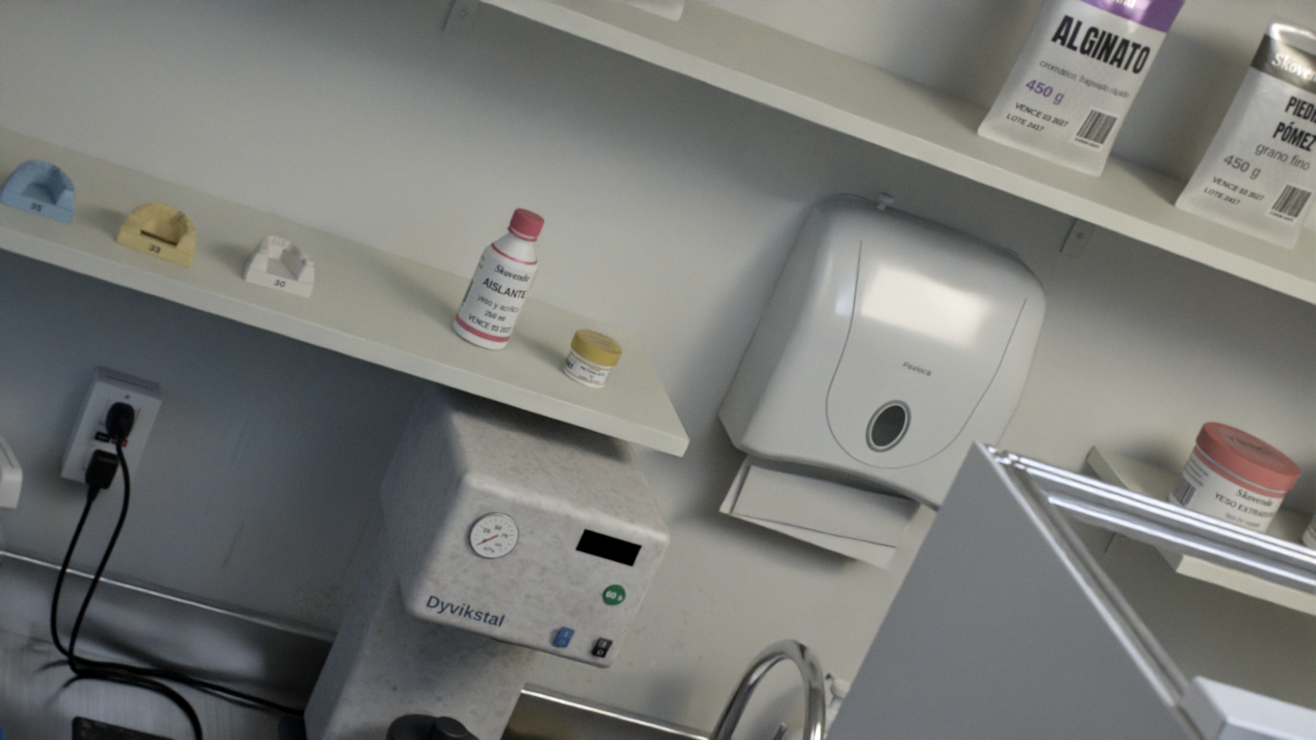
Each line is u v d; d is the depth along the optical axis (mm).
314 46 2532
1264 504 2745
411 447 2542
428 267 2644
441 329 2490
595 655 2448
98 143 2527
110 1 2472
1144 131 2761
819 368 2667
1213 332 2883
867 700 1387
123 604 2701
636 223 2682
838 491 2797
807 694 2672
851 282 2655
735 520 2854
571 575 2412
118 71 2502
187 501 2706
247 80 2532
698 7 2555
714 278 2727
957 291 2694
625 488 2478
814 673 2687
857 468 2724
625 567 2421
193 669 2750
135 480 2684
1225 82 2757
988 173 2442
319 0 2514
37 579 2669
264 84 2537
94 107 2512
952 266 2693
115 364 2626
